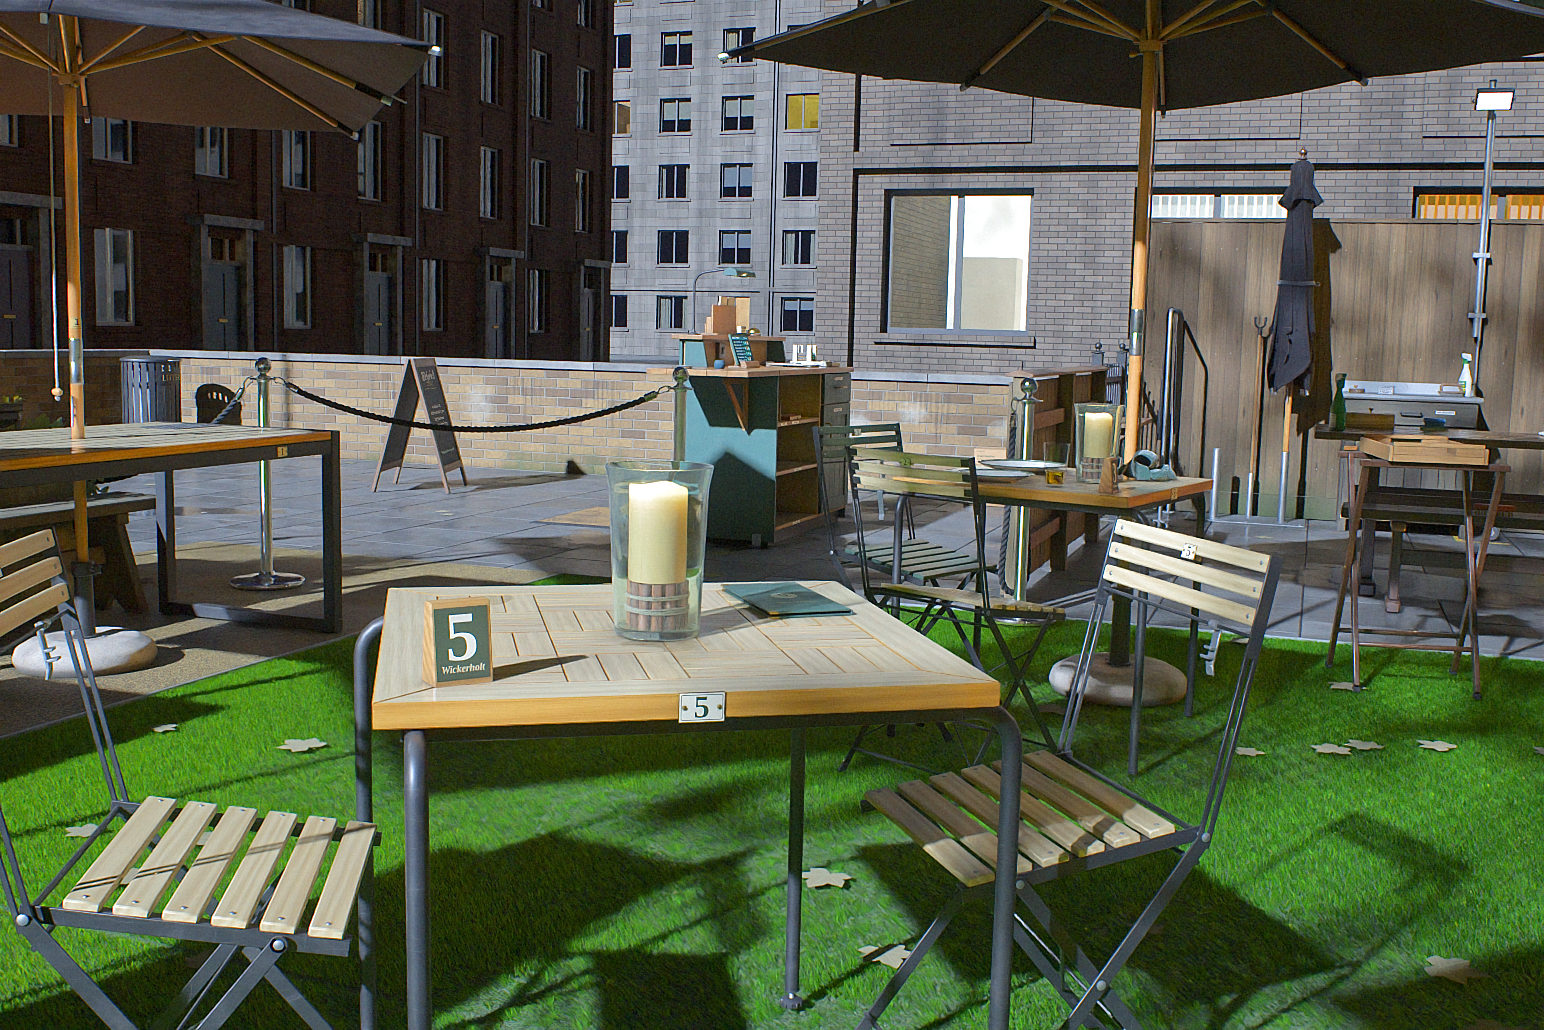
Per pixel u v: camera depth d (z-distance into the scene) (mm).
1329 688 4862
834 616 2049
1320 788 3747
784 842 3276
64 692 4392
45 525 5515
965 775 2245
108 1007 1601
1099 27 4718
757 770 3803
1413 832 3427
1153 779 3836
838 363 8853
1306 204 9114
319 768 3751
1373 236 9395
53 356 11954
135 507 5531
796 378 8470
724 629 1941
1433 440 5076
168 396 12139
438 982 2522
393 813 3408
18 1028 2285
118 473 4318
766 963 2654
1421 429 7073
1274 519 9597
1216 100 5577
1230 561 2022
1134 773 3831
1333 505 9648
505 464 11818
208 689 4469
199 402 12845
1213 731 4329
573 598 2137
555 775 3751
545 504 9506
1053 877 1903
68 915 1597
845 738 4164
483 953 2657
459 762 3835
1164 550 8075
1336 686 4869
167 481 5567
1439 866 3198
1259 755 4050
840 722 1665
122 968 2529
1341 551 8209
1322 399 9606
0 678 4537
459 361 11835
